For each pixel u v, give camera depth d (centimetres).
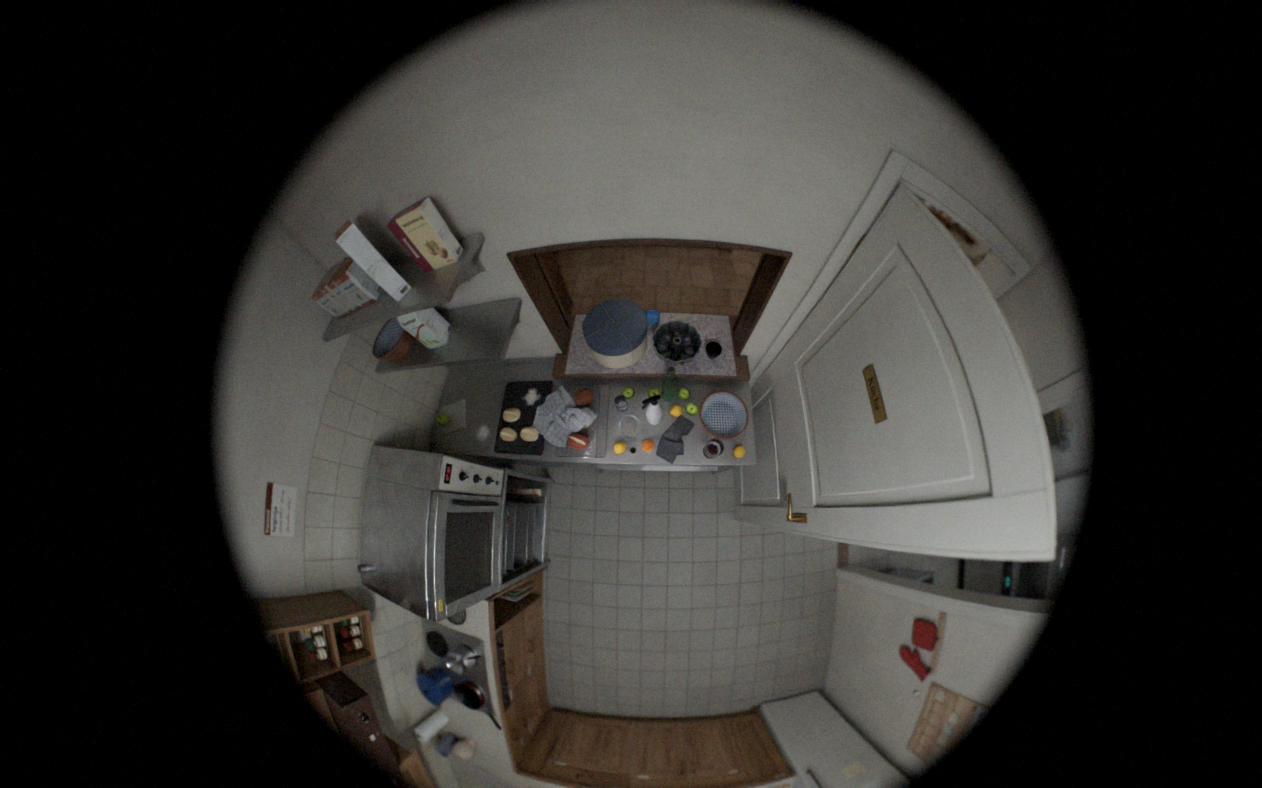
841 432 78.9
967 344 29.6
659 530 198.9
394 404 103.8
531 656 135.9
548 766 76.6
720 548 193.6
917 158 26.2
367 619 51.6
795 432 112.1
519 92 25.6
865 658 115.2
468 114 26.7
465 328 90.4
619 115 35.0
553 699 149.3
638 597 182.5
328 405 62.8
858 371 69.2
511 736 80.5
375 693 45.0
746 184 50.9
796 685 149.1
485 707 80.0
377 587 65.1
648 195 56.7
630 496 207.3
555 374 134.9
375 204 38.0
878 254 51.2
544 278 101.3
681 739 114.4
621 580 186.9
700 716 144.5
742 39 15.5
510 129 33.9
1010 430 20.6
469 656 87.2
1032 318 34.0
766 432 147.8
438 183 41.5
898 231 41.2
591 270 283.7
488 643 95.0
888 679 85.8
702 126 37.1
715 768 82.2
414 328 73.2
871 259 54.6
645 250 293.9
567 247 72.2
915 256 38.5
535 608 156.1
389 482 79.7
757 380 163.4
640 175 50.8
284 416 40.7
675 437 130.4
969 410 31.1
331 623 34.7
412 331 74.5
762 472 151.4
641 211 61.8
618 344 117.8
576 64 22.0
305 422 51.1
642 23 13.9
